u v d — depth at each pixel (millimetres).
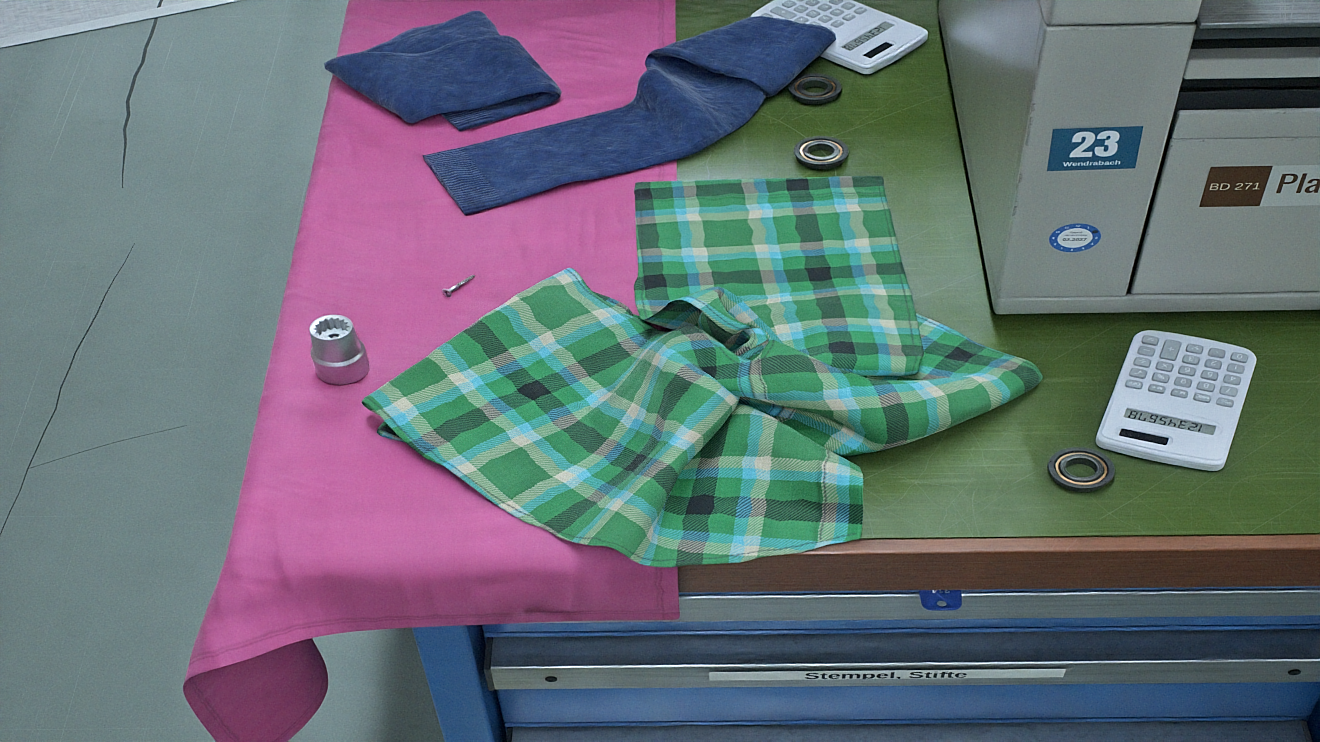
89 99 2695
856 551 1027
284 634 1050
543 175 1260
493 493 1058
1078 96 993
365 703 1917
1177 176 1042
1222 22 947
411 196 1261
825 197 1243
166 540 2084
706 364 1071
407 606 1053
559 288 1146
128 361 2296
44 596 2031
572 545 1032
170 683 1942
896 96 1328
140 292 2388
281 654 1139
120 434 2206
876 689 1271
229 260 2428
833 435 1068
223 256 2435
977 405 1077
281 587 1039
